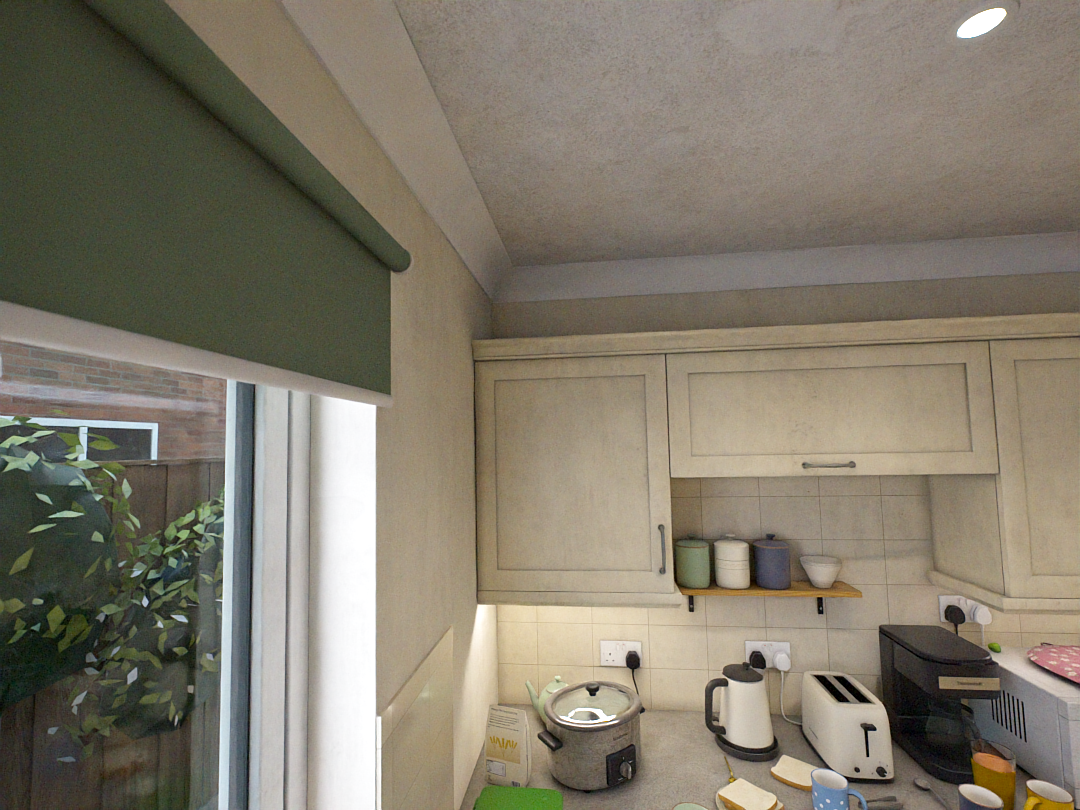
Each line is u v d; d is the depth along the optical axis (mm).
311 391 640
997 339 1431
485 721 1633
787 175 1245
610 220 1476
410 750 964
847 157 1171
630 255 1754
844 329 1457
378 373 850
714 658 1761
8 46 315
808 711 1548
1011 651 1558
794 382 1497
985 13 778
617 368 1554
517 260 1779
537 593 1539
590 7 755
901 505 1721
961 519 1561
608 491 1541
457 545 1362
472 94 936
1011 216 1505
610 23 784
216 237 487
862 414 1469
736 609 1763
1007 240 1668
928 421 1446
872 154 1161
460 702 1348
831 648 1719
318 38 702
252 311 536
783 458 1479
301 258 631
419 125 994
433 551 1160
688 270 1832
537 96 945
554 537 1552
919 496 1716
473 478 1565
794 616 1739
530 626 1844
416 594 1043
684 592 1665
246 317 527
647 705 1778
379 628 862
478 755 1528
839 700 1497
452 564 1310
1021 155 1178
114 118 385
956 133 1087
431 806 1073
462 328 1483
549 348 1571
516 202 1355
